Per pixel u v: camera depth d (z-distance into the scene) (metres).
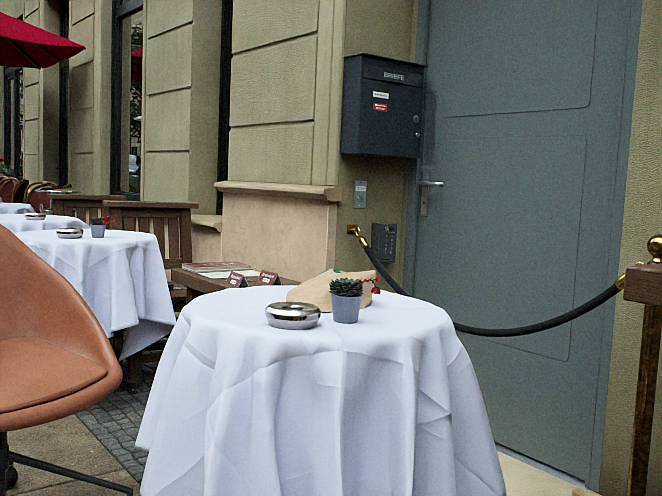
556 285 2.385
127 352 3.070
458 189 2.754
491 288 2.625
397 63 2.742
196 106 3.892
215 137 3.988
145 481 1.387
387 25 2.836
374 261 2.720
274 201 3.086
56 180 6.839
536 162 2.442
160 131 4.235
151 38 4.343
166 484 1.376
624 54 2.135
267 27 3.150
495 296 2.610
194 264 3.028
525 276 2.493
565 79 2.336
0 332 1.920
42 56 6.065
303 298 1.518
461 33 2.721
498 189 2.586
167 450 1.362
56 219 3.885
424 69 2.883
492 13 2.590
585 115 2.279
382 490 1.325
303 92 2.919
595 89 2.247
